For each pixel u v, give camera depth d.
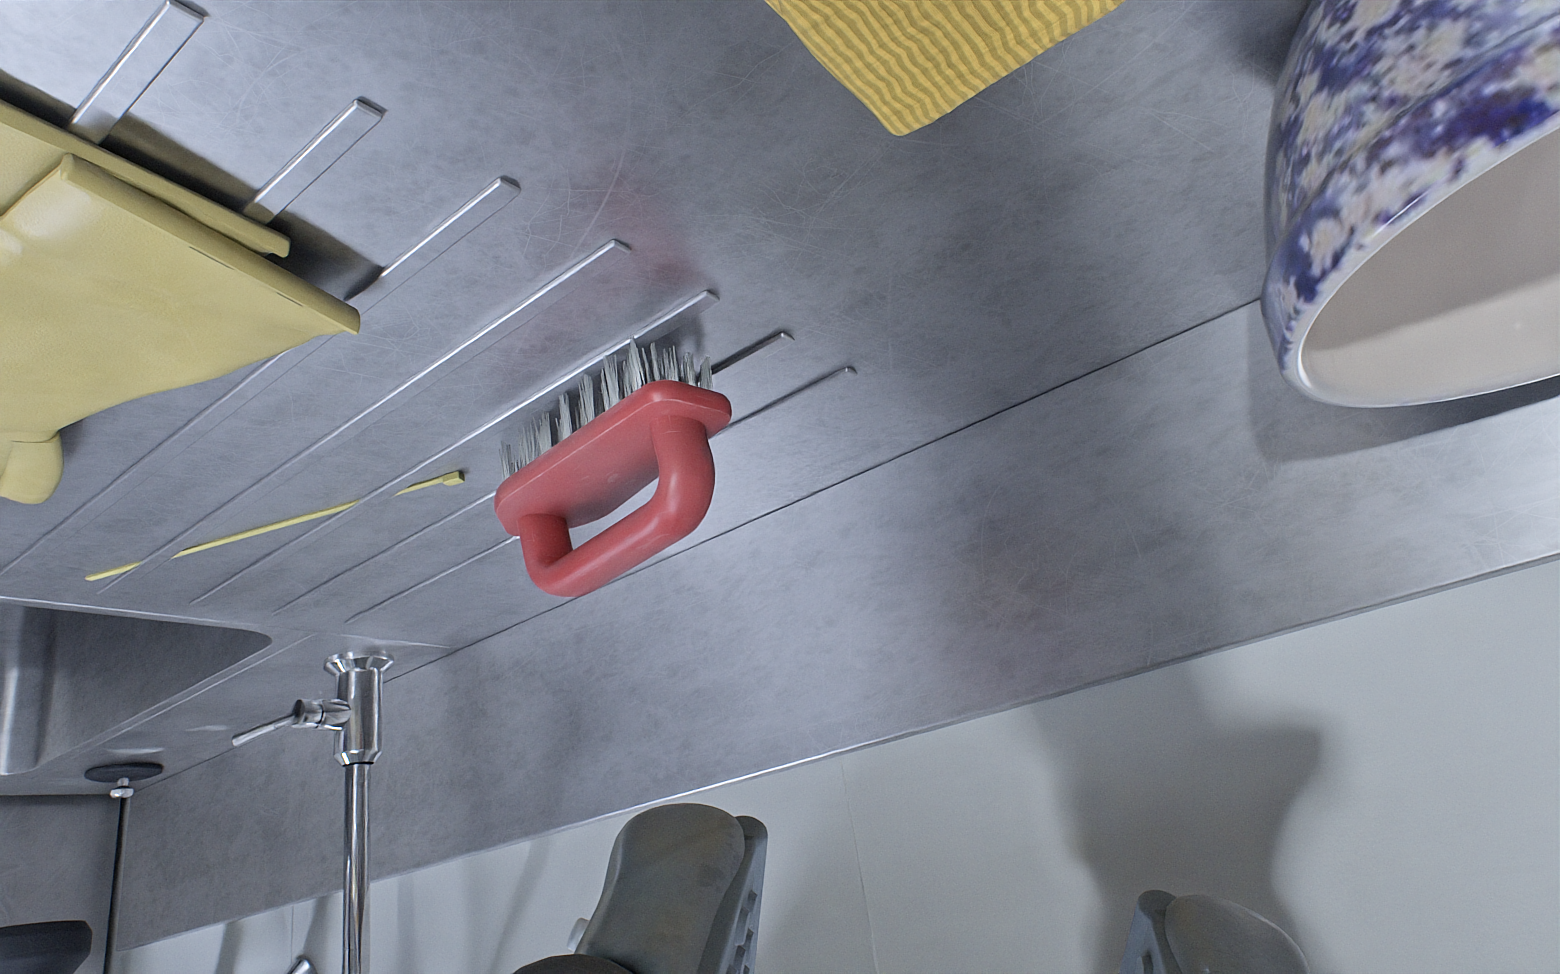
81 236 0.321
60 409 0.406
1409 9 0.276
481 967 0.771
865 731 0.603
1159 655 0.512
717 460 0.597
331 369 0.446
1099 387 0.565
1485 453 0.448
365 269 0.388
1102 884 0.516
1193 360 0.537
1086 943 0.514
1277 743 0.483
